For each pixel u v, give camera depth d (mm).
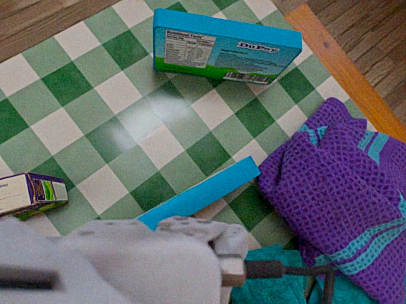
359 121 303
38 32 1013
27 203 175
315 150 247
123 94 276
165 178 268
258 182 271
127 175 261
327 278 85
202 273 62
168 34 223
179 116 283
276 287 235
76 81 269
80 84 269
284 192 247
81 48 276
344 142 262
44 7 1035
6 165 242
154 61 267
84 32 280
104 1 1088
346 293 256
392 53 1336
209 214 270
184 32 219
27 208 183
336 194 241
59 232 241
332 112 304
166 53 252
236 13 321
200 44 235
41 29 1017
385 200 241
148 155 269
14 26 999
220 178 199
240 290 243
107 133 265
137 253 61
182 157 275
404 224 259
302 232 251
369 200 239
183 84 290
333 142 265
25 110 254
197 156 279
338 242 242
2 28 990
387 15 1377
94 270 56
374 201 239
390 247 259
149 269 61
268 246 275
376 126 685
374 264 249
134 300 60
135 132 271
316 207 242
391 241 259
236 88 302
